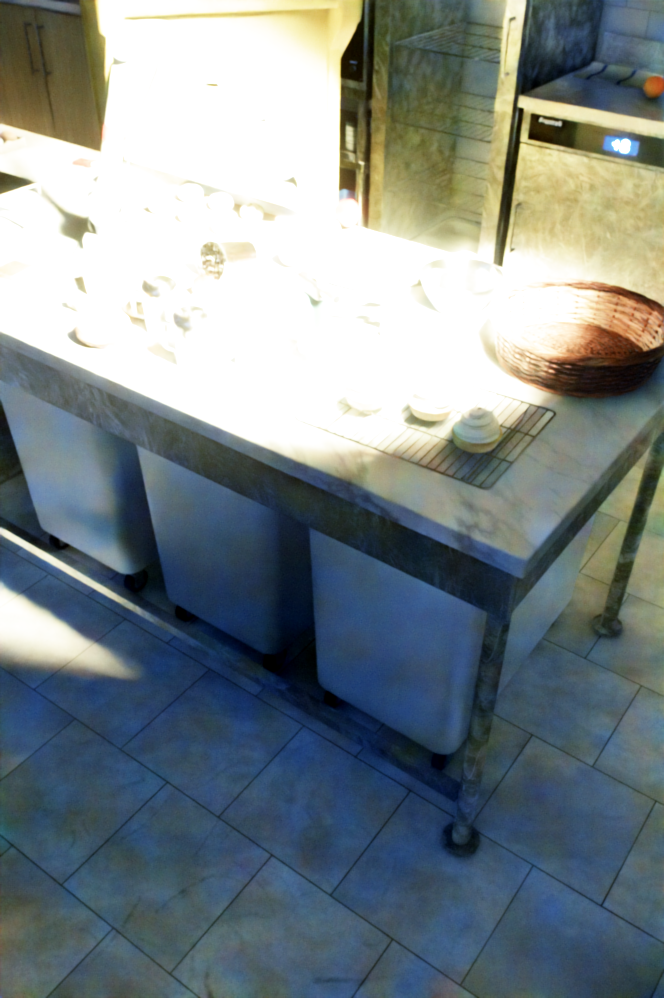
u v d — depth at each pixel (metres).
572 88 3.308
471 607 1.654
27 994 1.652
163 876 1.840
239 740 2.103
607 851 1.902
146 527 2.353
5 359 1.947
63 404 1.904
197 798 1.982
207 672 2.262
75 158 2.648
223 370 1.712
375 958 1.718
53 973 1.683
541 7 3.146
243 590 2.076
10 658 2.289
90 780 2.013
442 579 1.489
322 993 1.666
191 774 2.029
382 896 1.815
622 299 1.827
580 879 1.852
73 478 2.265
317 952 1.725
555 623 2.420
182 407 1.607
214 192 2.434
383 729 2.134
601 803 1.992
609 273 3.369
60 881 1.827
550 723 2.159
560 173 3.283
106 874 1.841
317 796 1.990
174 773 2.030
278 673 2.263
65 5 4.336
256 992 1.665
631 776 2.048
